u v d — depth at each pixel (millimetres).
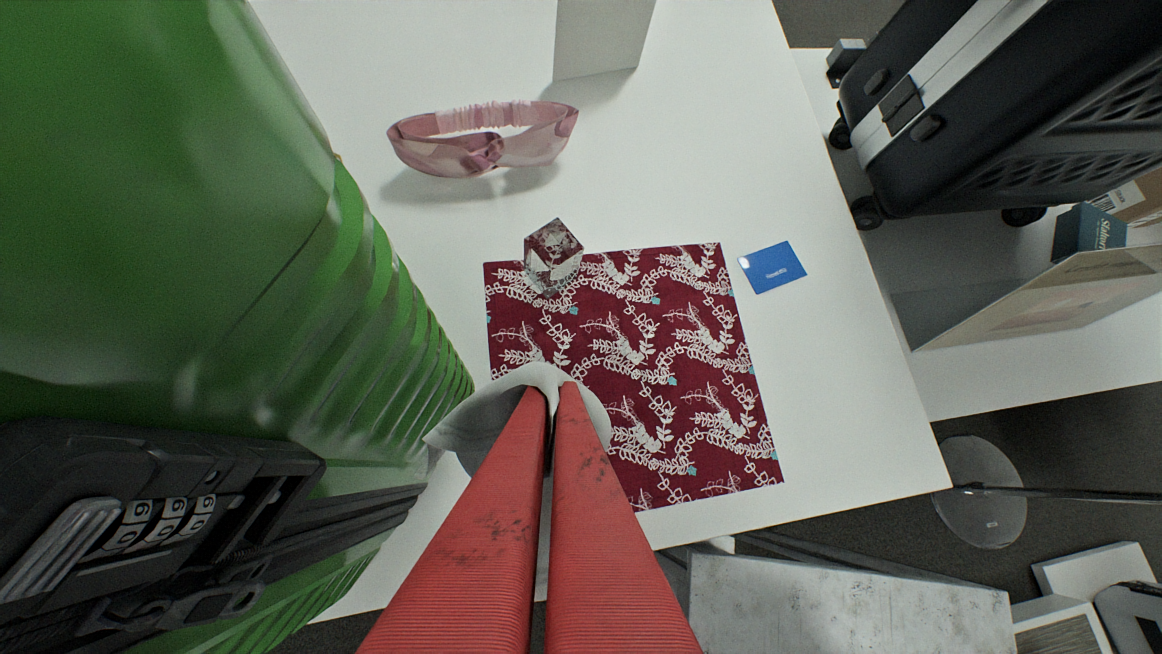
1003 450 1682
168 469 82
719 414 556
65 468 65
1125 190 812
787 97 739
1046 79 463
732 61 748
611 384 549
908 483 563
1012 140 518
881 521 1536
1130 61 417
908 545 1523
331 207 117
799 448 558
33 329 63
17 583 64
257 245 92
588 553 52
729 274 621
